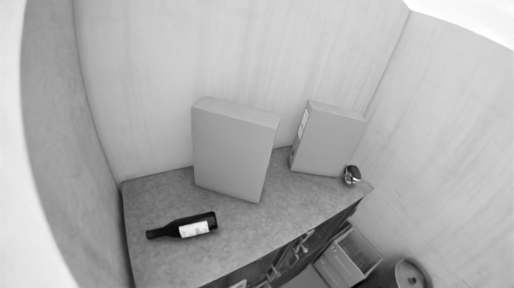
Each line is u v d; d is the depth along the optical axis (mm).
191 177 720
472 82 813
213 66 585
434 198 1123
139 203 558
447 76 919
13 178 102
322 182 913
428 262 1191
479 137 845
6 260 66
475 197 903
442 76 943
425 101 1065
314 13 660
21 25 96
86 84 367
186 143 703
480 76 769
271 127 521
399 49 1108
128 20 350
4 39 74
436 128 1045
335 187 909
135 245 451
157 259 447
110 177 531
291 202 764
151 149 621
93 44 326
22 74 118
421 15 924
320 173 946
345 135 816
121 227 513
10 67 93
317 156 876
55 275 132
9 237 79
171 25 428
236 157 591
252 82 716
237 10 507
